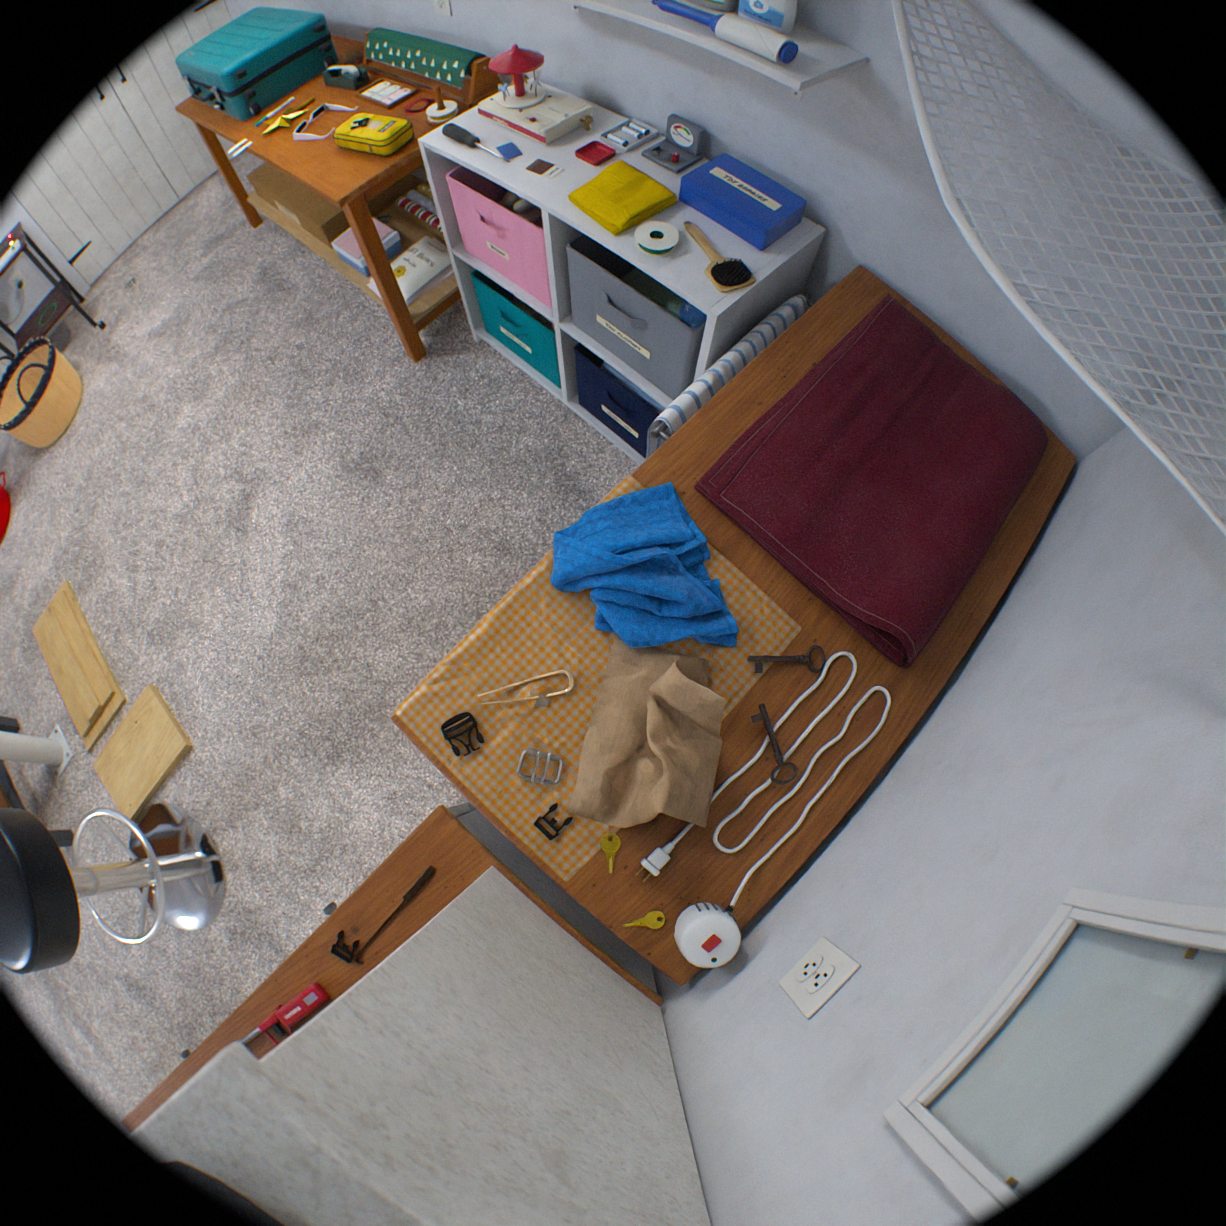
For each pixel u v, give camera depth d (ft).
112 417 6.113
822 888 2.399
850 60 2.141
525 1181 0.779
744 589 2.949
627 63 3.239
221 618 5.555
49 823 4.959
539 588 2.939
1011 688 2.239
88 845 4.943
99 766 5.052
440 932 1.615
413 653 5.507
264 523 5.777
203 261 6.666
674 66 3.046
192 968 4.712
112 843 4.973
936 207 2.726
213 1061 0.563
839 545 2.909
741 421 3.148
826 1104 1.165
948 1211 0.568
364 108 4.034
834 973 1.715
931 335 3.244
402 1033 1.012
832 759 2.777
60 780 5.091
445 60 3.666
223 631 5.526
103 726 5.209
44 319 5.787
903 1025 1.228
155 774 5.068
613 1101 1.333
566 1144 0.991
